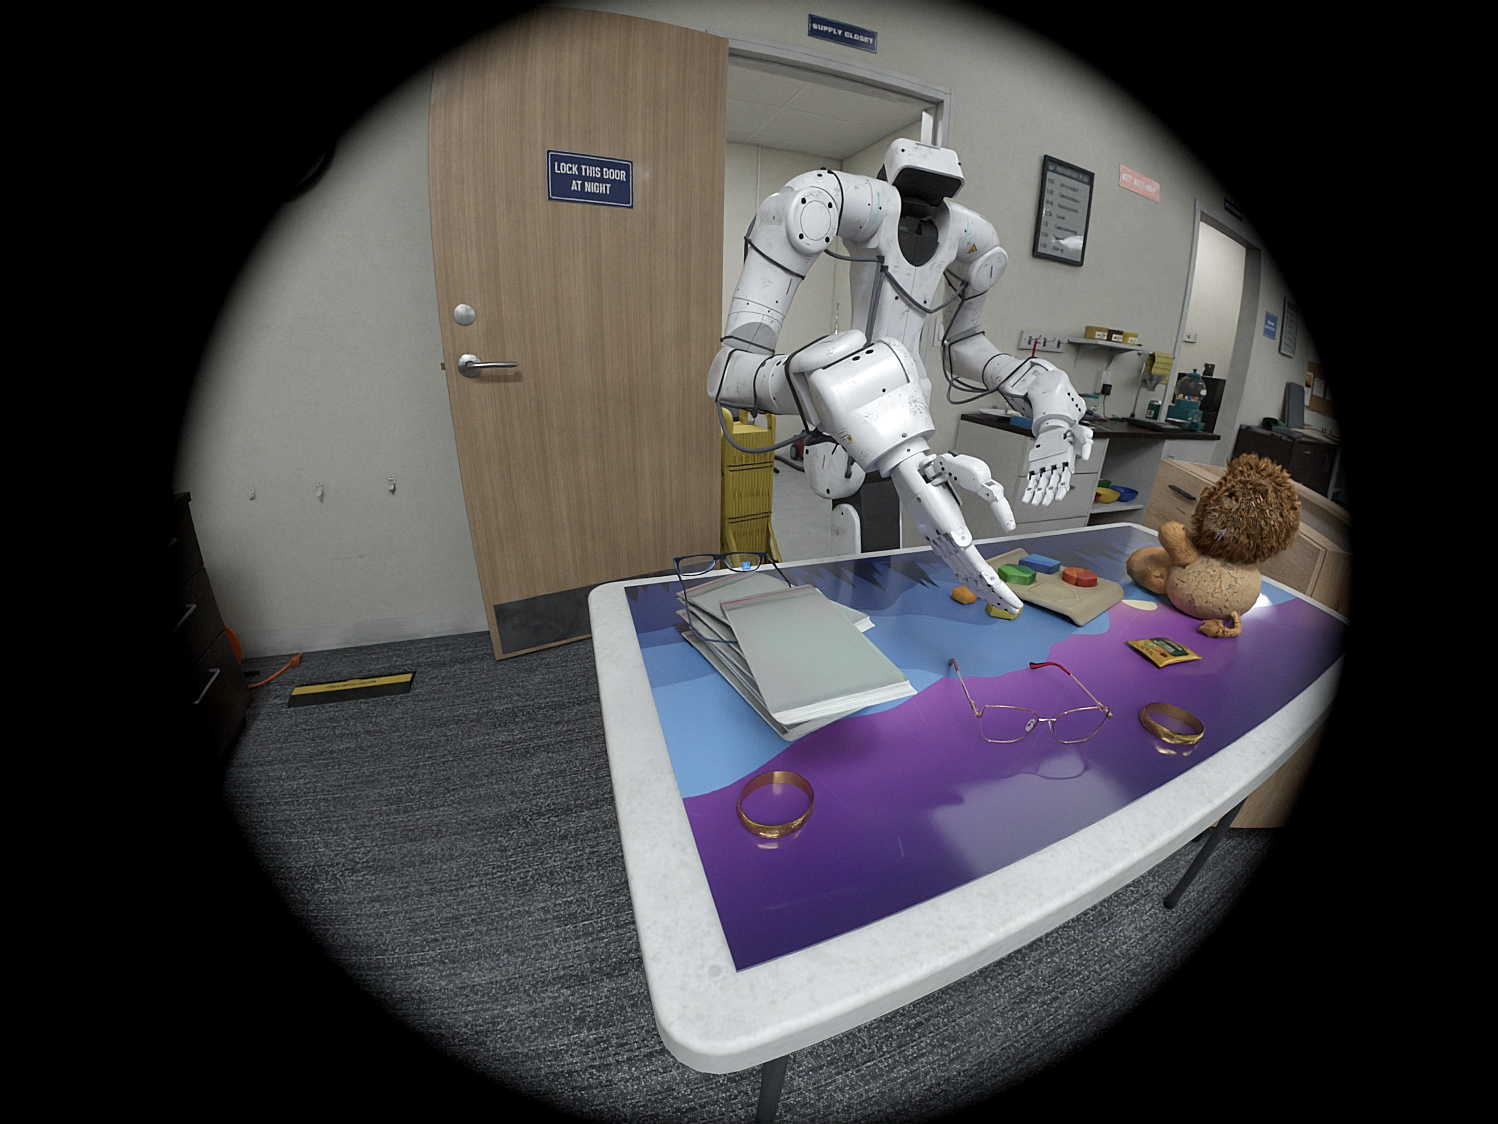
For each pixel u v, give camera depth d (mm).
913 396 493
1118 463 2597
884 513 1062
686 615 585
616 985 860
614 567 1886
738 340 818
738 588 582
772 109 3318
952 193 811
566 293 1482
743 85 2957
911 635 650
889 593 758
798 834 379
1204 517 656
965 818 394
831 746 466
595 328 1564
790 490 3969
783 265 769
